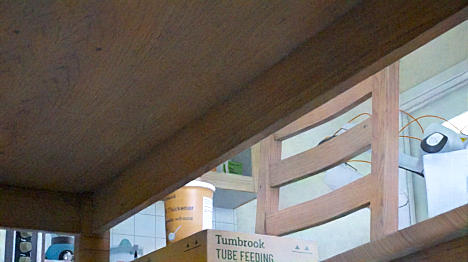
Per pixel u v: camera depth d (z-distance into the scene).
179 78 1.146
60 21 0.985
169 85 1.168
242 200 4.224
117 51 1.063
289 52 1.078
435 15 0.845
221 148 1.209
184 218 1.535
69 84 1.157
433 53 4.707
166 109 1.252
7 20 0.981
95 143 1.386
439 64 4.654
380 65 0.928
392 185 1.501
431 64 4.710
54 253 3.596
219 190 4.042
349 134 1.631
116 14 0.972
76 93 1.187
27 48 1.050
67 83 1.153
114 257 3.795
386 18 0.913
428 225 0.804
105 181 1.590
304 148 4.724
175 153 1.343
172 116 1.280
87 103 1.223
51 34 1.016
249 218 4.429
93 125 1.308
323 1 0.956
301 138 4.731
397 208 1.494
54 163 1.480
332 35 0.998
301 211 1.712
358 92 1.646
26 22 0.986
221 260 1.329
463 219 0.758
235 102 1.188
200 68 1.117
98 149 1.415
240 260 1.347
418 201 4.817
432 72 4.695
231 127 1.190
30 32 1.010
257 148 4.163
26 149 1.406
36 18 0.977
